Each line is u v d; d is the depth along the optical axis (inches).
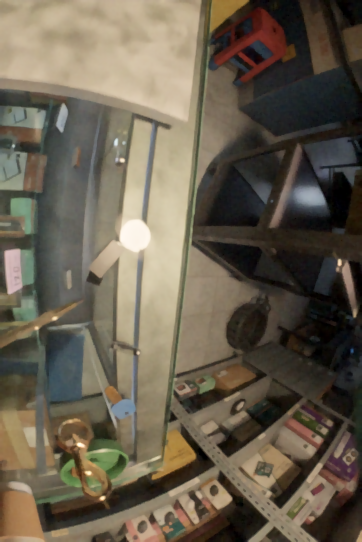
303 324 108.19
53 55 3.17
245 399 52.33
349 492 21.67
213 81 44.62
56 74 3.43
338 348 65.07
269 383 58.73
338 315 125.93
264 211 28.47
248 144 56.33
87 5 2.88
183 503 22.37
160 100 5.10
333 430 49.21
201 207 43.12
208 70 42.86
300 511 20.30
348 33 18.44
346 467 24.75
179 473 31.65
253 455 35.19
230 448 44.56
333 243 18.53
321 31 23.09
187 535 20.46
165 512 21.07
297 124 51.31
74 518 23.48
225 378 59.80
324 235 19.67
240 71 47.72
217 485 25.77
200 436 35.59
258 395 56.61
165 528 18.31
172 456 31.81
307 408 44.46
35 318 5.15
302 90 35.60
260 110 49.45
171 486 31.92
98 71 3.94
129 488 33.54
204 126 46.90
